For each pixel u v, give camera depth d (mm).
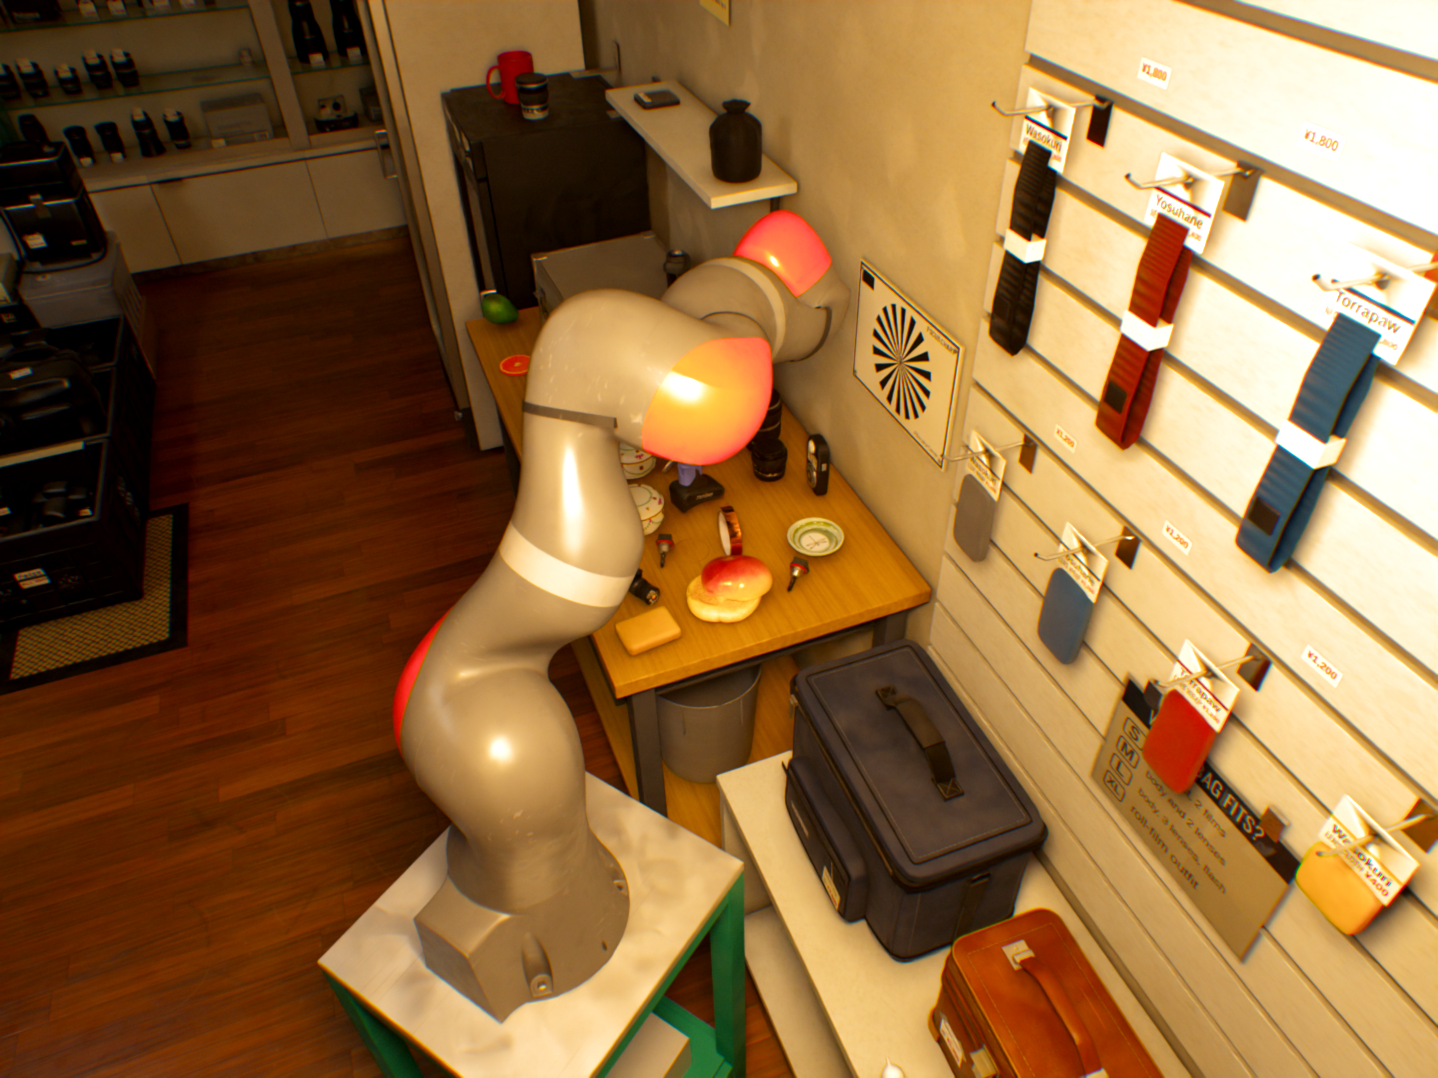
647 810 1429
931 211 1365
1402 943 900
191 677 2631
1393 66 718
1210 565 1003
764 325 1043
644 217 2444
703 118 1980
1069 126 938
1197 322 938
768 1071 1853
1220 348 920
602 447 969
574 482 952
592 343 916
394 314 4073
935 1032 1332
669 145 1876
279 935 2084
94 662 2680
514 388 2139
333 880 2175
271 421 3520
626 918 1297
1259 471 914
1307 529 880
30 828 2299
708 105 2042
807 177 1698
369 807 2313
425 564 2934
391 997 1238
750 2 1730
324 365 3792
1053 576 1140
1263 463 908
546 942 1193
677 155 1837
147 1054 1913
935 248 1380
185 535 3067
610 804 1438
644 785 1741
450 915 1153
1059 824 1411
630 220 2436
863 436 1755
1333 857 855
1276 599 934
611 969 1256
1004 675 1452
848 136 1528
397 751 2430
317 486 3231
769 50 1709
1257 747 1010
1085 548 1084
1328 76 757
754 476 1885
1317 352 740
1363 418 802
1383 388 779
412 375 3718
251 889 2165
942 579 1558
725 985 1546
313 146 4245
